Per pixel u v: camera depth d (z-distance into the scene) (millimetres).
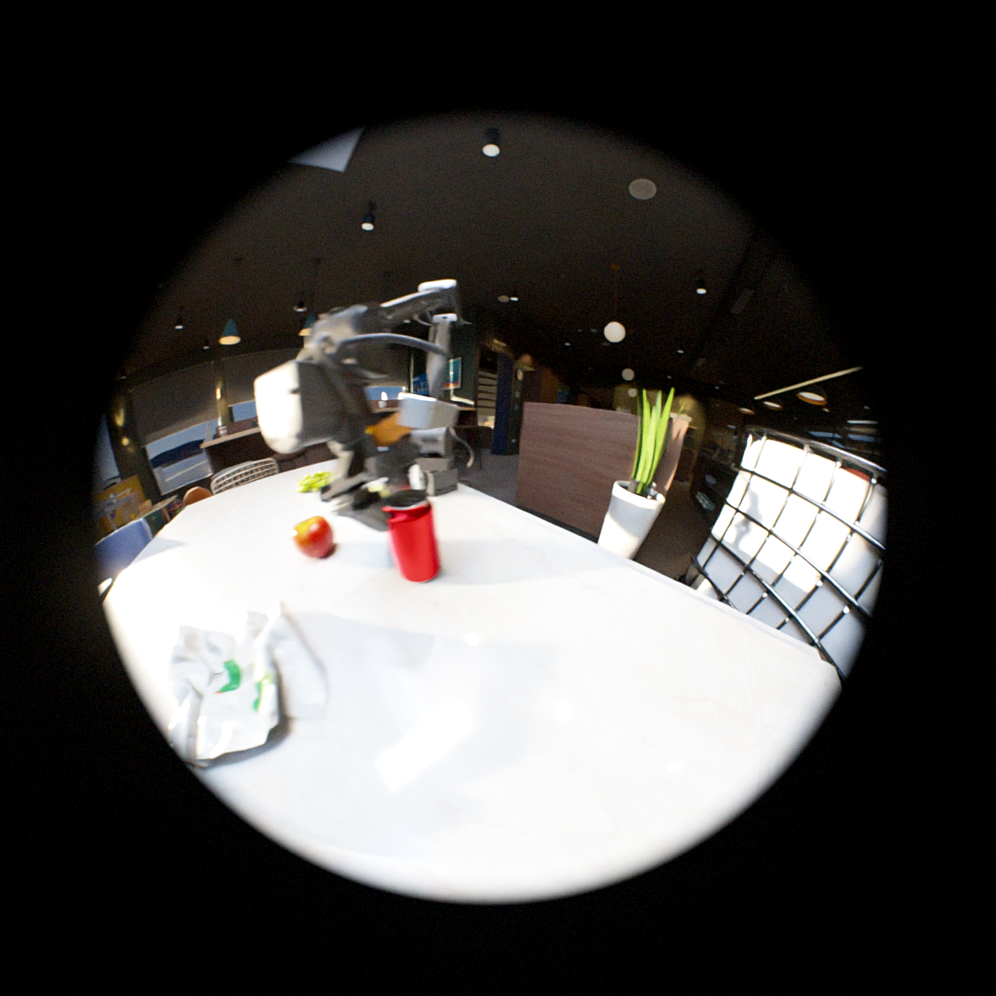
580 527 1559
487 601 229
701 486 2426
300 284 913
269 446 1425
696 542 1468
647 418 830
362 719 90
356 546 300
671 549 1392
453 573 269
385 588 231
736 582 481
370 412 172
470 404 3202
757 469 420
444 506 457
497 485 2628
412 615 200
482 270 1461
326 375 105
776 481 314
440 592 236
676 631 160
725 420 4273
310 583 209
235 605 129
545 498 1725
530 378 3757
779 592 249
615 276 1050
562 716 107
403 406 128
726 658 100
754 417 2136
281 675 87
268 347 1698
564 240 834
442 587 244
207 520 266
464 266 1378
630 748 66
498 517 422
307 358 2389
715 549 649
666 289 974
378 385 3803
